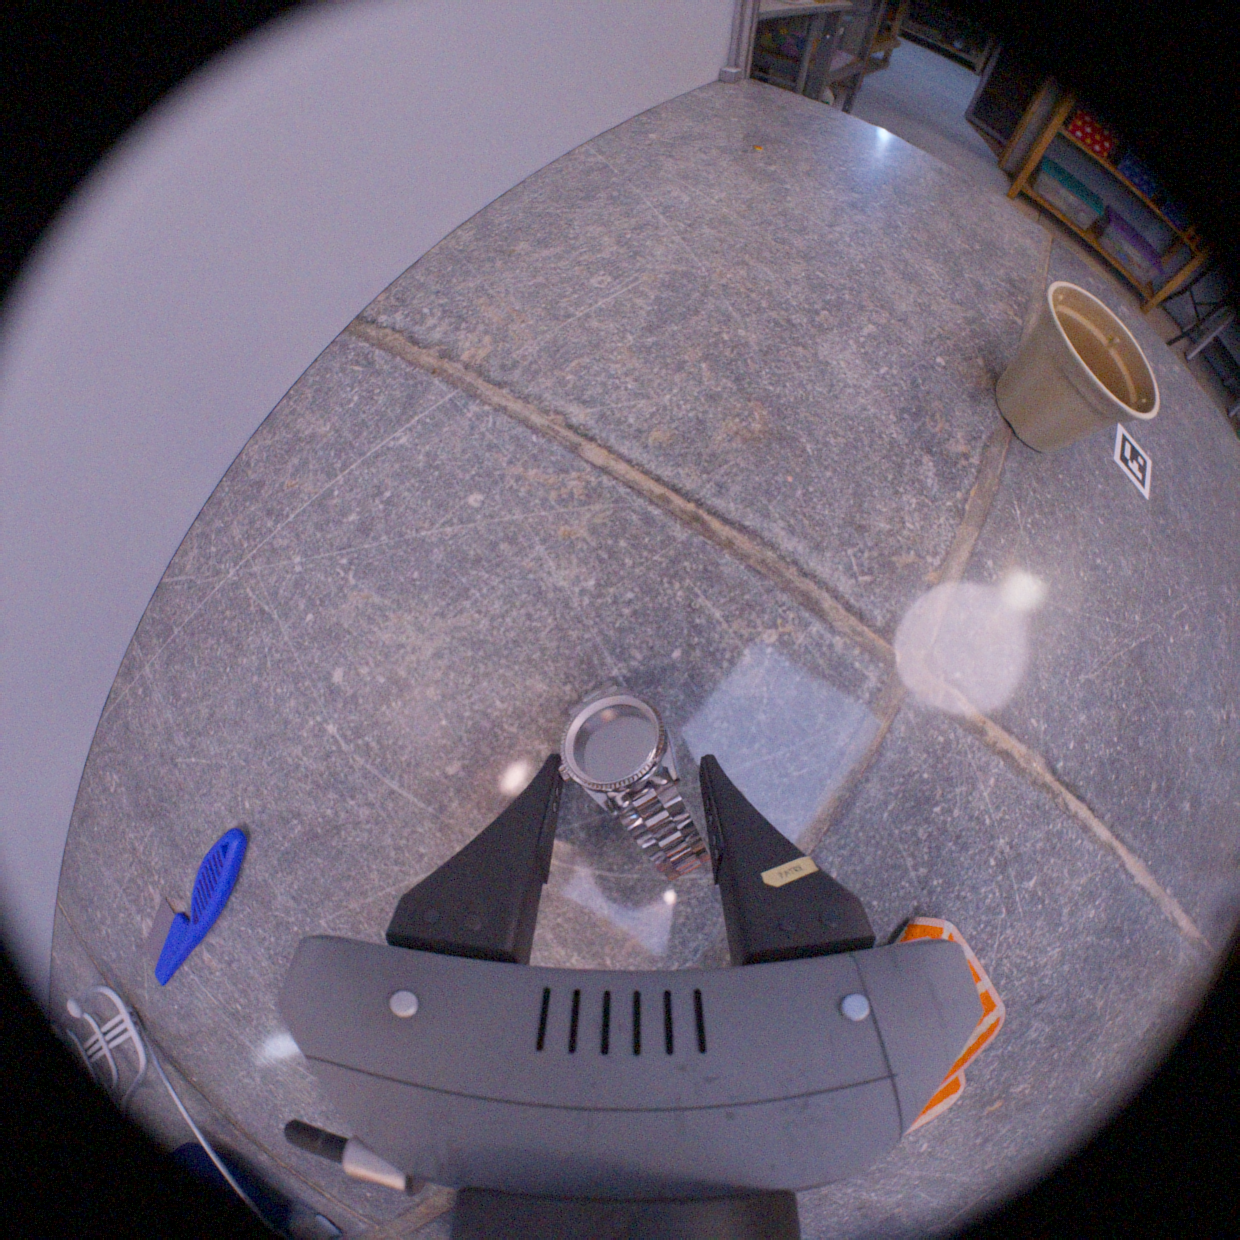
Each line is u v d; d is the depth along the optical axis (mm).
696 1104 55
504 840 124
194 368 183
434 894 103
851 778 209
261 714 220
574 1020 71
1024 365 203
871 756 211
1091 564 223
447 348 254
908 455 236
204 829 209
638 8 189
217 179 119
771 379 245
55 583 157
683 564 228
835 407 241
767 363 247
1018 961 185
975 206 284
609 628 224
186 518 234
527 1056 63
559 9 159
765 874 110
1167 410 246
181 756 217
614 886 204
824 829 206
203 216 128
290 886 204
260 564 235
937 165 296
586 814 210
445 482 238
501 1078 59
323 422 249
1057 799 201
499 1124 51
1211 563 221
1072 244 1228
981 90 1189
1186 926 171
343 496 239
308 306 225
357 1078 54
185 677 225
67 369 112
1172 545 224
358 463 243
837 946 90
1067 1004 174
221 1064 178
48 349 96
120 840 207
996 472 234
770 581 226
